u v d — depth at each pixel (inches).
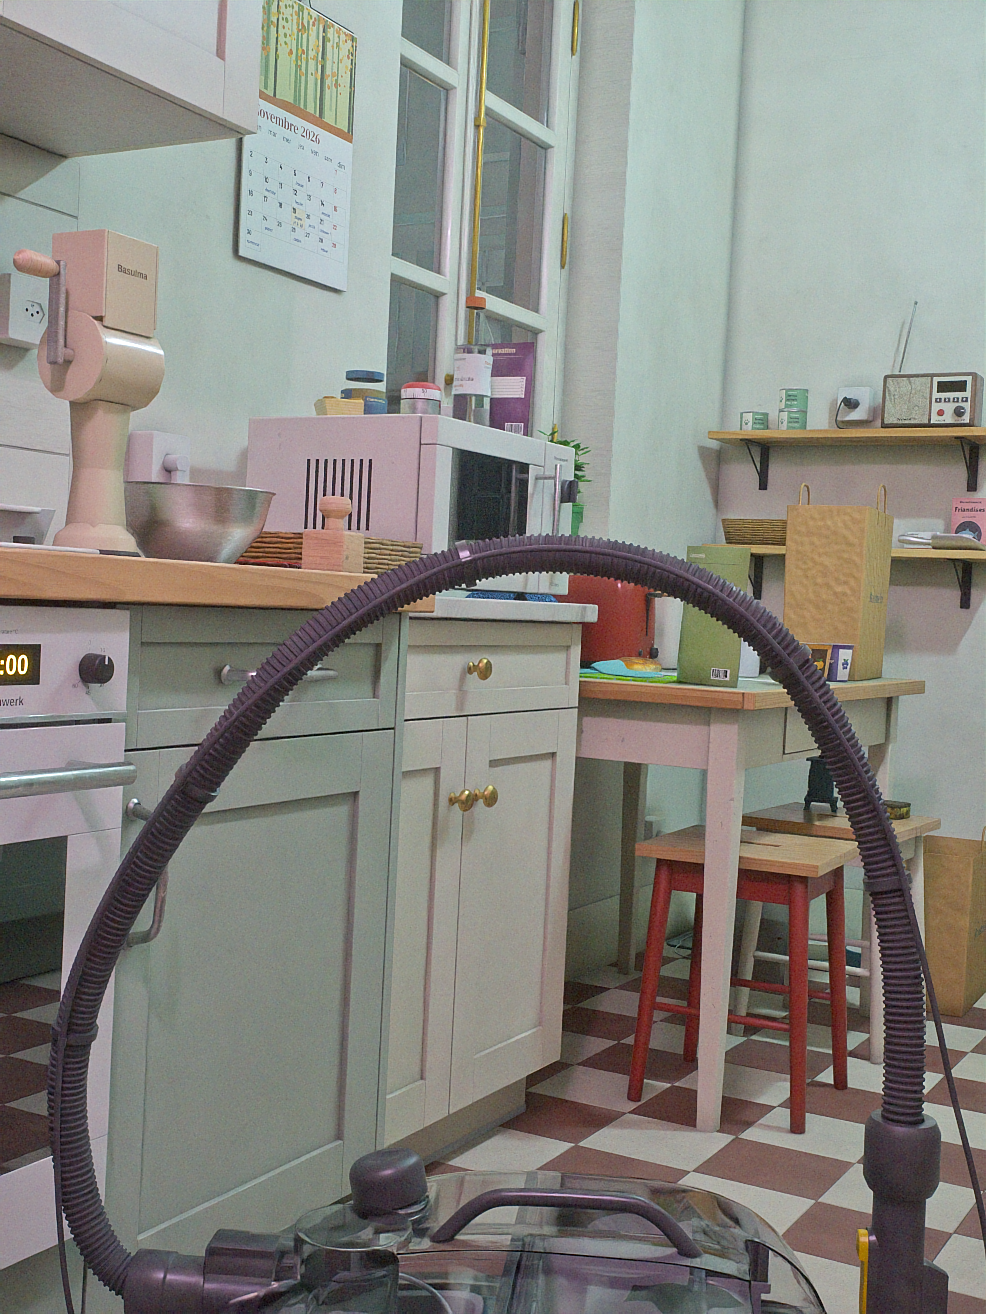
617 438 150.91
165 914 63.61
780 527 163.37
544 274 148.70
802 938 107.07
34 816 55.47
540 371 148.98
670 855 110.11
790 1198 94.83
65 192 86.94
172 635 62.52
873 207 165.89
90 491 63.73
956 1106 47.27
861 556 128.69
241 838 67.59
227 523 67.44
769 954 129.64
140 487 66.77
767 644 47.44
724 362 173.62
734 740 104.67
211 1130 67.00
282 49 102.49
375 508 92.67
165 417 95.38
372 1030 76.88
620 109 149.46
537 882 103.41
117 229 90.98
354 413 97.53
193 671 64.22
